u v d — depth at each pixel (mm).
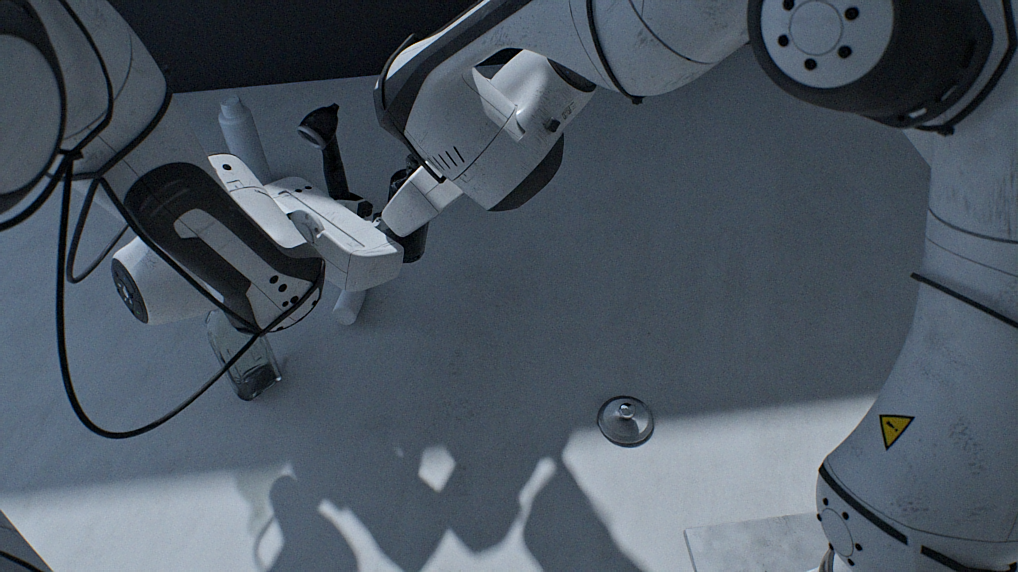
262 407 978
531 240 1174
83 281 1136
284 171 1301
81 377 1016
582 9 544
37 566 472
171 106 520
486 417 961
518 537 853
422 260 1150
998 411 439
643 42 523
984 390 441
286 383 1003
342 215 904
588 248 1160
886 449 476
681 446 927
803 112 1384
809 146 1317
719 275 1116
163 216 526
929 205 460
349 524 868
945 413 456
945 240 442
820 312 1064
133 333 1066
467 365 1016
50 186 423
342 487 900
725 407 963
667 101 1416
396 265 873
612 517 867
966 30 367
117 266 714
